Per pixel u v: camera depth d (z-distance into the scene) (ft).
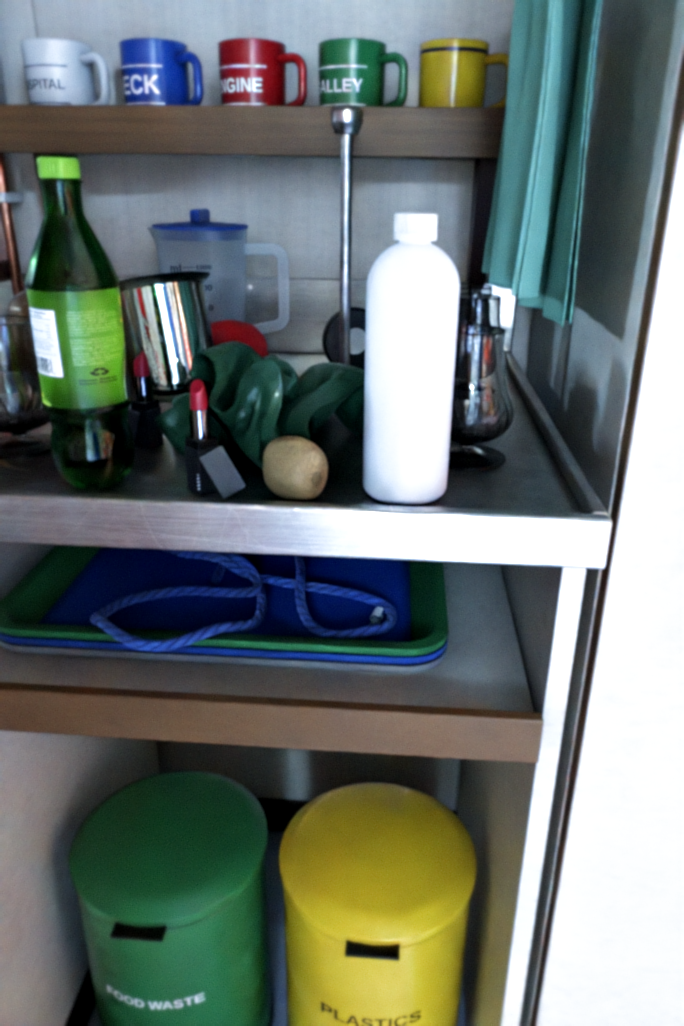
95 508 1.762
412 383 1.704
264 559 2.864
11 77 3.211
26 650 2.301
